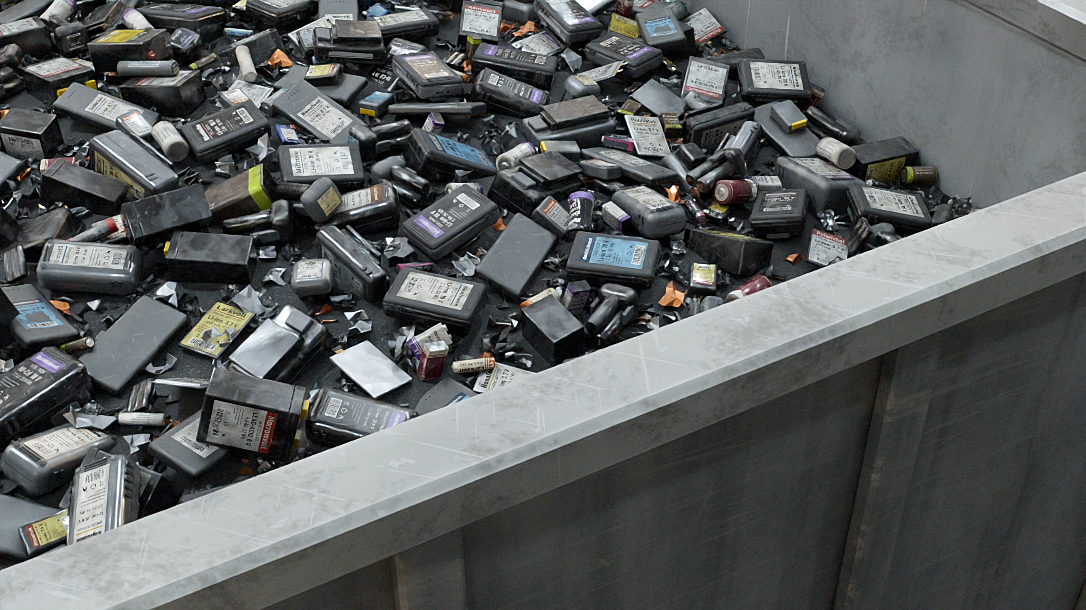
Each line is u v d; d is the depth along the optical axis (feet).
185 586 2.814
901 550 4.867
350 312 5.015
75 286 5.082
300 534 2.920
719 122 6.315
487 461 3.104
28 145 5.761
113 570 2.836
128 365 4.780
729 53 6.978
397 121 6.029
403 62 6.404
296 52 6.800
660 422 3.326
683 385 3.324
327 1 7.028
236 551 2.877
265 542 2.897
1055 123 5.427
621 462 3.685
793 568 4.527
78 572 2.832
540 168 5.722
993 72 5.655
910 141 6.286
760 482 4.112
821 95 6.683
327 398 4.537
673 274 5.421
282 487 3.036
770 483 4.145
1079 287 4.449
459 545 3.387
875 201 5.762
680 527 4.023
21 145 5.771
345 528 2.957
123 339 4.858
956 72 5.858
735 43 7.378
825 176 5.922
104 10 6.853
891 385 4.052
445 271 5.201
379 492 3.020
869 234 5.548
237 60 6.641
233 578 2.856
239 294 5.108
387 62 6.665
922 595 5.178
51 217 5.338
